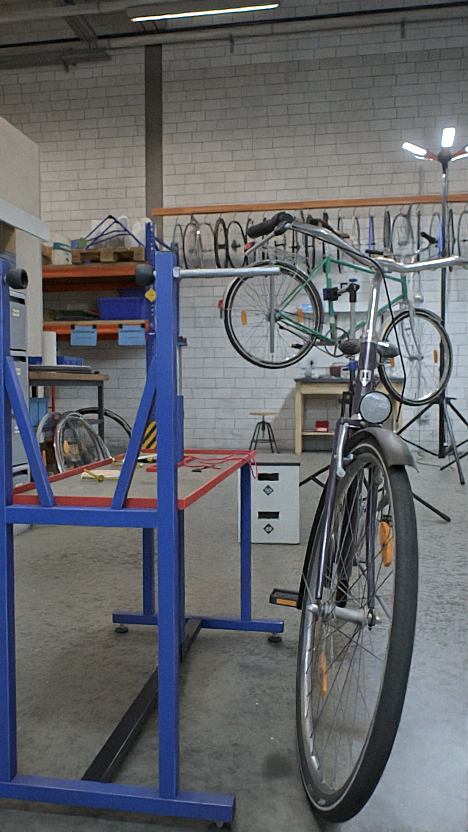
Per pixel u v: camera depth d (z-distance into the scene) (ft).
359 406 4.449
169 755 3.836
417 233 23.383
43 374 12.649
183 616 6.056
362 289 26.100
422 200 24.224
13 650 4.049
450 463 20.100
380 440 3.900
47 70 27.867
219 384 27.195
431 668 6.091
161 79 27.083
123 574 9.149
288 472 10.808
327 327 26.309
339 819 3.533
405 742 4.829
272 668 6.098
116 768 4.316
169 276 3.722
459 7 24.678
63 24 27.671
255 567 9.488
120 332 23.833
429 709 5.320
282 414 26.818
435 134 25.417
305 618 5.199
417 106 25.483
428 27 25.310
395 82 25.582
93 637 6.859
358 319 26.098
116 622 6.988
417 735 4.926
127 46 27.259
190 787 4.294
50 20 27.769
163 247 27.350
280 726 5.060
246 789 4.271
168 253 3.718
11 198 15.396
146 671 6.039
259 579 8.900
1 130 14.939
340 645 6.634
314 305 13.797
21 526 11.716
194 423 27.435
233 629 6.782
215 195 26.908
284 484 10.821
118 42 26.874
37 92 27.989
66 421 13.500
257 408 26.988
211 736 4.918
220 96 26.714
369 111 25.782
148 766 4.531
